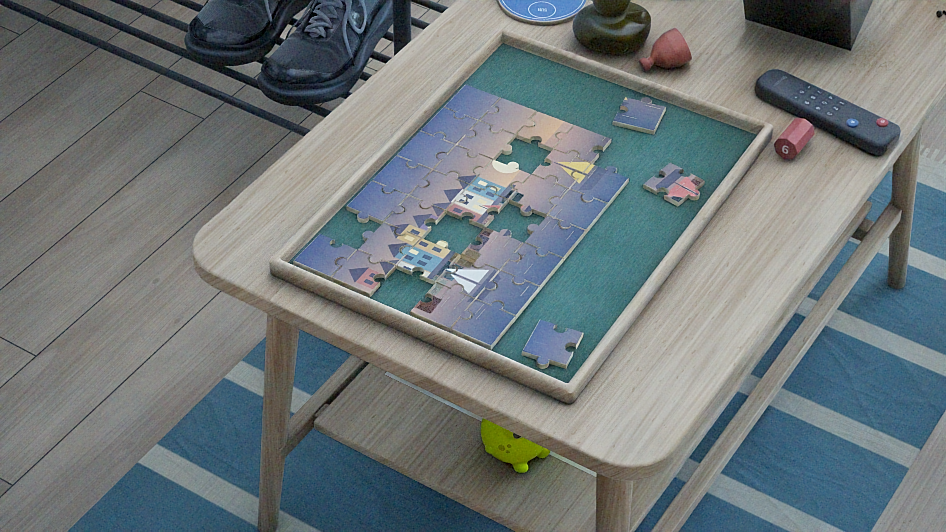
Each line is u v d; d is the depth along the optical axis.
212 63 2.573
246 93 2.807
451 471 2.047
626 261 1.854
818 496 2.236
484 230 1.885
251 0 2.604
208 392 2.359
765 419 2.326
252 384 2.363
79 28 2.924
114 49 2.629
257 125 2.751
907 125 2.025
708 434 2.307
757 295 1.829
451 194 1.918
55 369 2.386
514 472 2.046
